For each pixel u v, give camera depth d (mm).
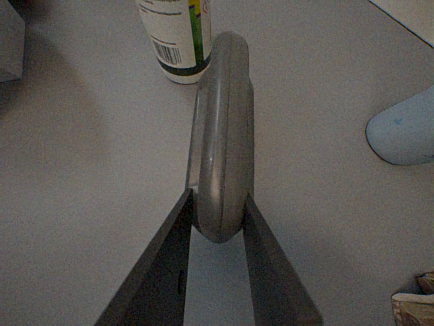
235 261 132
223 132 71
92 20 194
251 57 194
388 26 227
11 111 155
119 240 131
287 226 142
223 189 64
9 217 130
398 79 200
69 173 143
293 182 154
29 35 182
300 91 185
